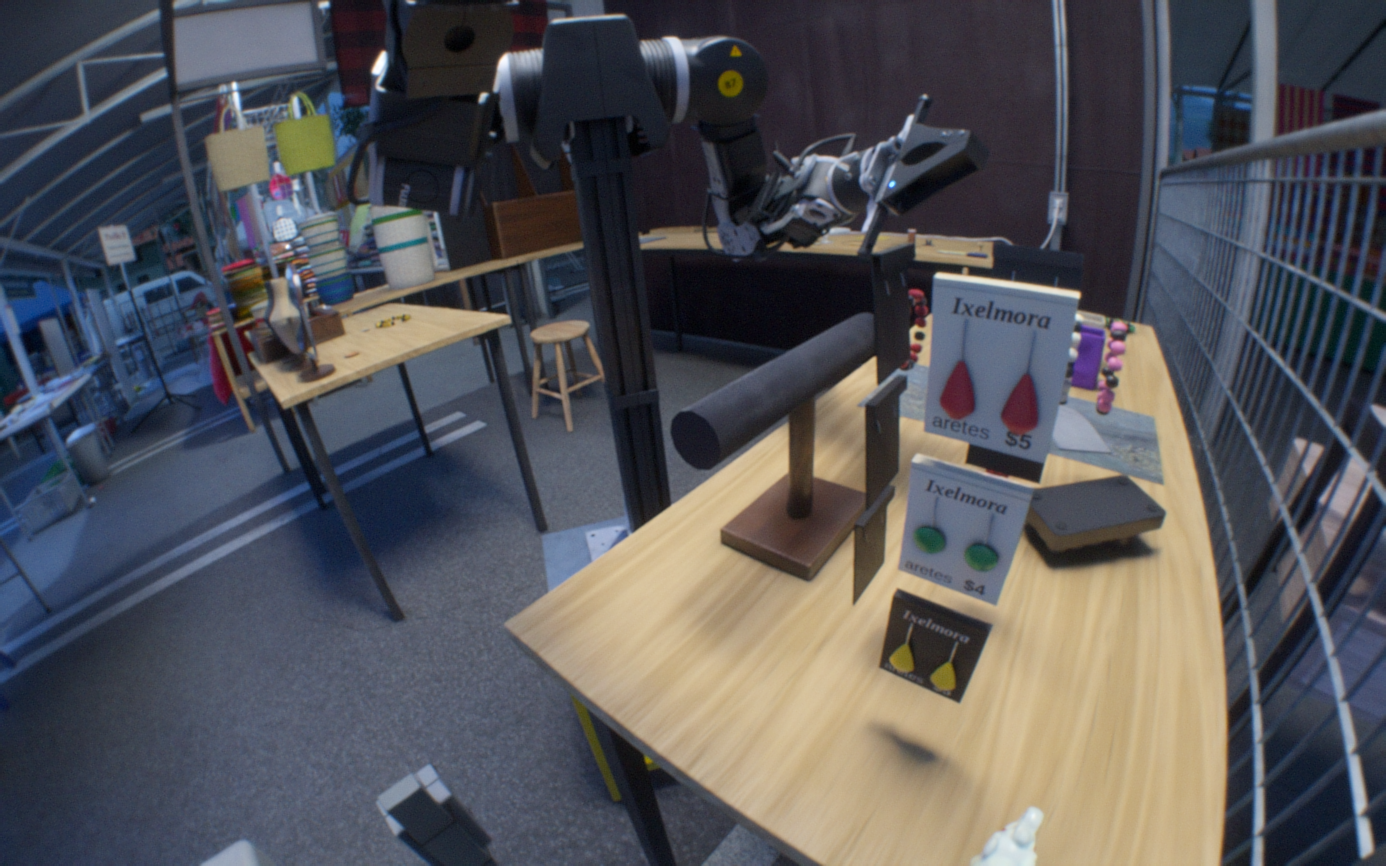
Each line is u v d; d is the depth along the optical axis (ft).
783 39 7.330
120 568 5.607
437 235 13.221
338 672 4.047
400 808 1.202
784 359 1.198
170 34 3.402
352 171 0.968
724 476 1.795
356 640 4.410
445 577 5.200
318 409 10.831
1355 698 0.773
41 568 5.631
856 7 6.292
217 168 5.753
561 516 6.037
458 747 3.389
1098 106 4.817
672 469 6.736
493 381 10.708
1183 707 0.731
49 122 6.287
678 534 1.535
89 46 5.201
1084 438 1.702
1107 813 0.617
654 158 10.300
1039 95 5.288
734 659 1.104
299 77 17.164
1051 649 0.962
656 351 11.281
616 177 1.800
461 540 5.778
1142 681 0.819
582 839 2.750
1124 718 0.763
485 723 3.583
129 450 10.583
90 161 9.922
